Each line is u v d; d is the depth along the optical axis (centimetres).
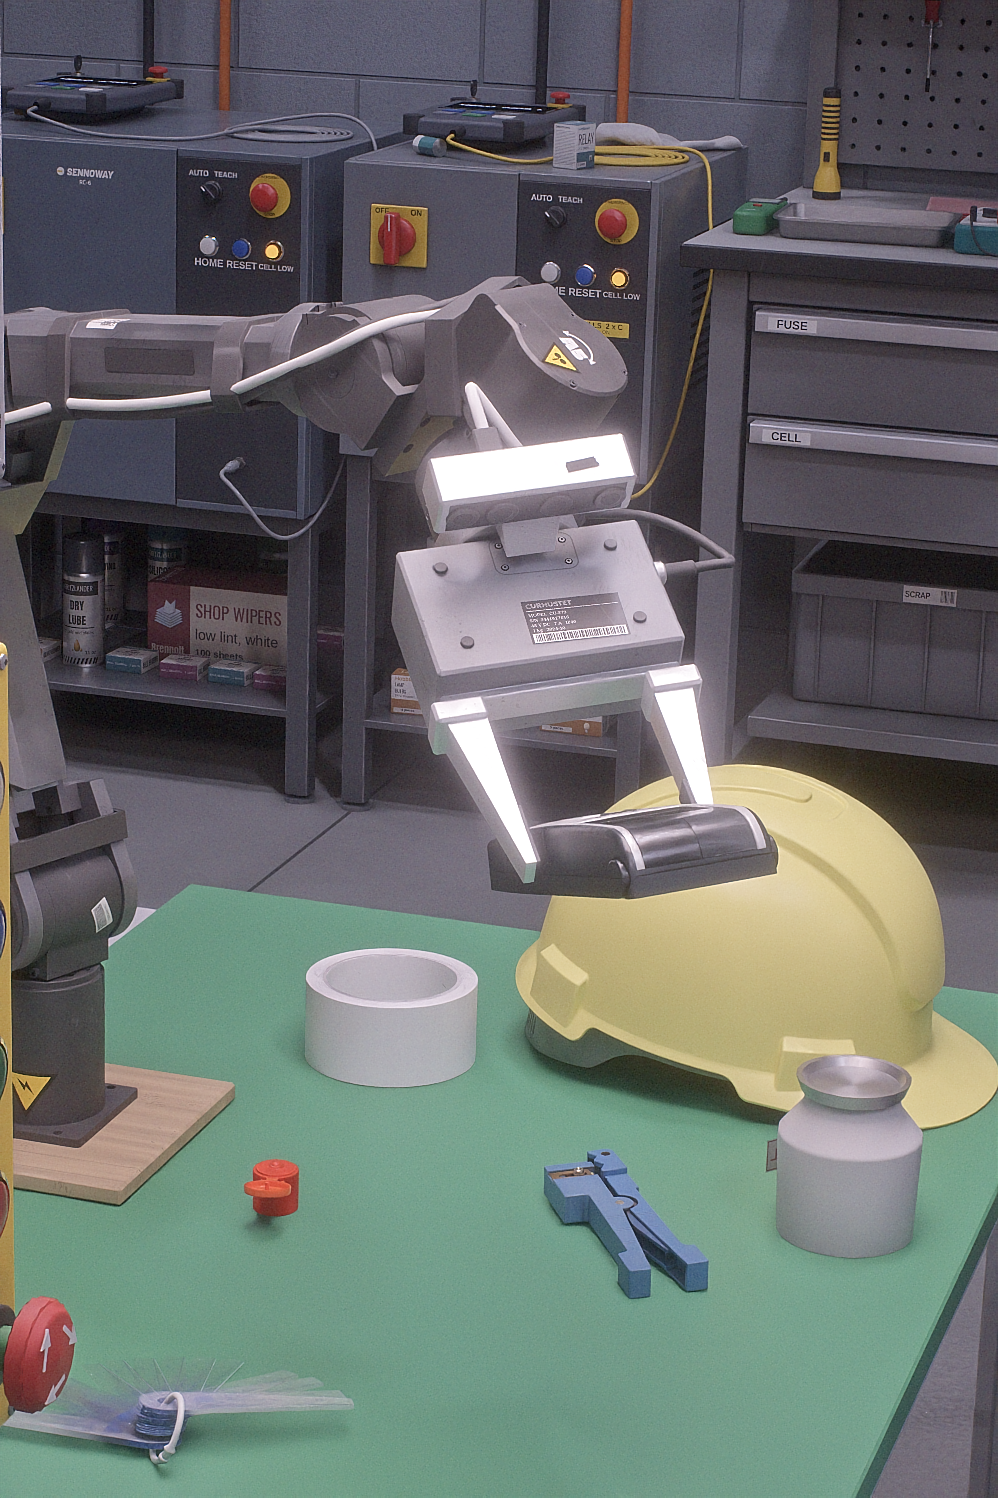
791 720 485.1
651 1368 165.0
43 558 576.7
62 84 523.4
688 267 488.2
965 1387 338.3
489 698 151.4
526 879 146.3
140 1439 154.8
